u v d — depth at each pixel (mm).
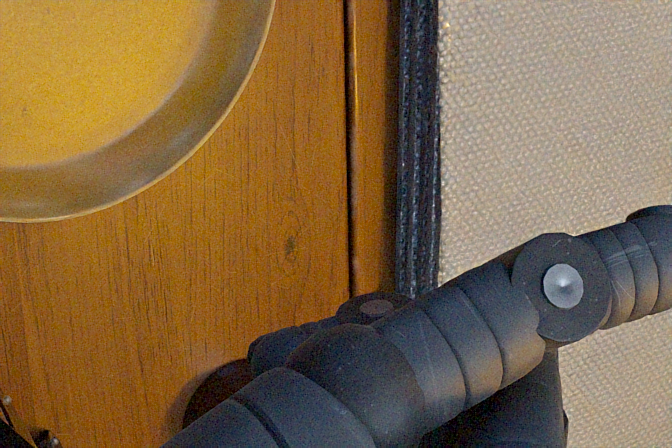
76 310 808
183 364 855
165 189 813
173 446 203
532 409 227
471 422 229
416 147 868
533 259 224
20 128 750
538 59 857
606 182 916
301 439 201
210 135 781
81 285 805
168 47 779
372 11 846
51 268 792
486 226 876
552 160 887
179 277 835
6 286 781
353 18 841
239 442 200
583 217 915
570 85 876
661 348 993
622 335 968
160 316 837
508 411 226
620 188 924
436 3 822
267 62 821
